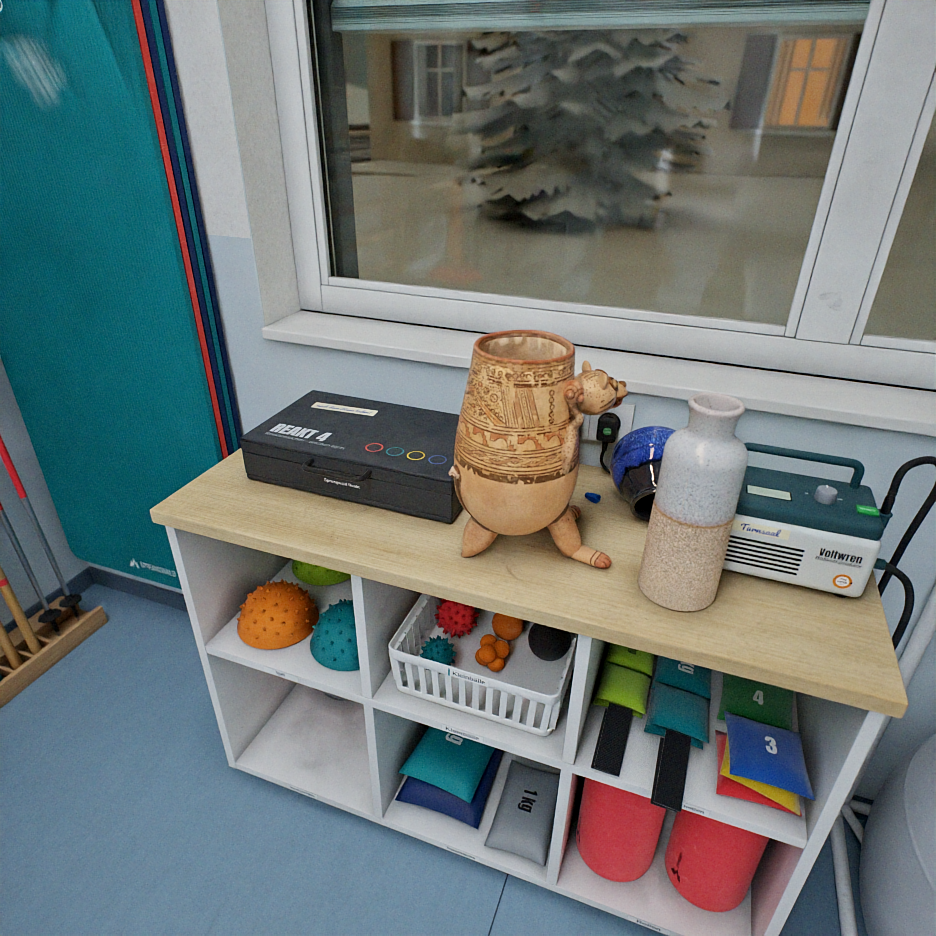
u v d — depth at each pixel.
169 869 1.299
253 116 1.218
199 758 1.517
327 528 1.046
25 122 1.214
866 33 0.921
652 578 0.888
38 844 1.339
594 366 1.178
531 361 0.792
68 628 1.856
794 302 1.113
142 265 1.274
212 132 1.202
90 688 1.692
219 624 1.280
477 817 1.296
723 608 0.892
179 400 1.411
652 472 1.022
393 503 1.079
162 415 1.451
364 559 0.977
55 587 1.933
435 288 1.338
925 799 0.926
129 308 1.338
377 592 1.077
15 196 1.306
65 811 1.401
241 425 1.522
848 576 0.886
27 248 1.360
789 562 0.907
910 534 0.960
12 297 1.445
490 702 1.078
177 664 1.767
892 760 1.316
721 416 0.760
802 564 0.902
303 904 1.245
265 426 1.172
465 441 0.868
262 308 1.348
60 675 1.729
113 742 1.552
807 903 1.258
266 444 1.119
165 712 1.629
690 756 1.051
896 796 0.985
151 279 1.282
